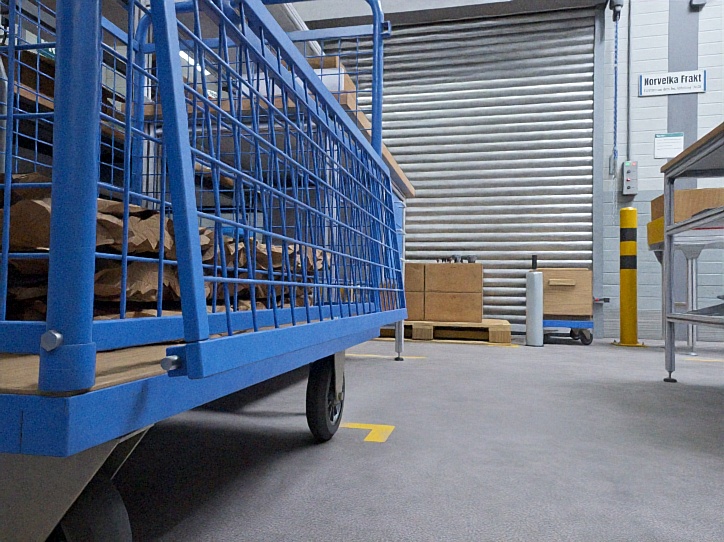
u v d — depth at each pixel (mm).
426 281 3988
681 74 4656
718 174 2289
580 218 4689
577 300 3910
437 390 1969
